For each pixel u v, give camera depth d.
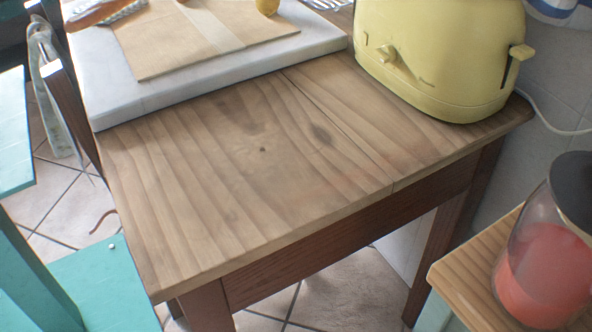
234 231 0.485
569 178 0.250
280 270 0.582
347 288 1.284
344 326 1.193
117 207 0.512
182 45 0.732
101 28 0.815
